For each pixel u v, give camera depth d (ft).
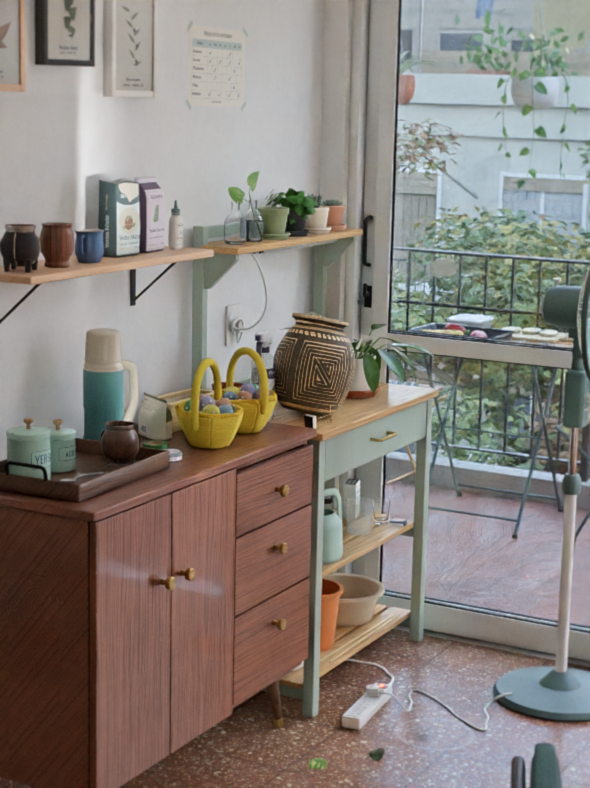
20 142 11.960
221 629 12.603
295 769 13.248
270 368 14.106
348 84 16.047
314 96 15.994
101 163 12.904
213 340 14.772
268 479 13.023
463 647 16.240
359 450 14.595
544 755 6.428
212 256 13.434
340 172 16.178
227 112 14.547
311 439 13.838
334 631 15.282
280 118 15.429
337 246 16.124
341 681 15.234
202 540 12.188
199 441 12.763
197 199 14.256
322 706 14.608
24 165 12.032
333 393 14.193
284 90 15.439
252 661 13.124
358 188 16.254
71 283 12.722
